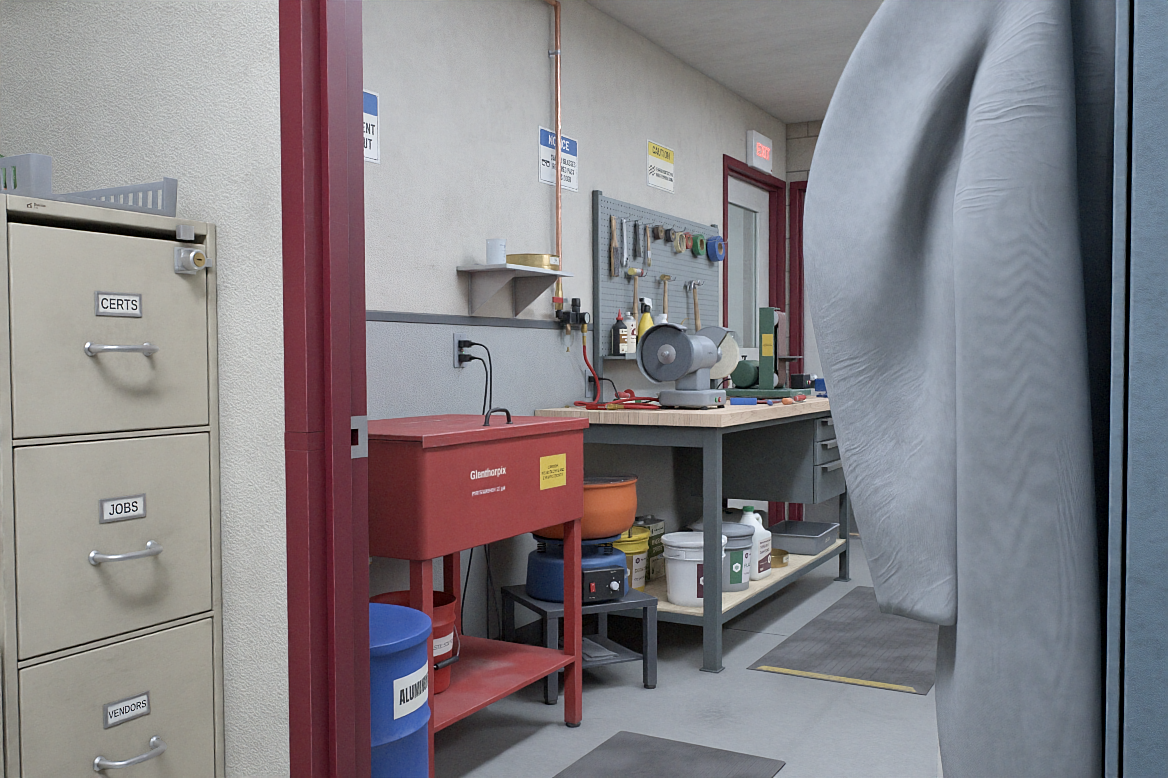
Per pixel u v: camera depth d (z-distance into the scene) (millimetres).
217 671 1774
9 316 1453
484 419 3028
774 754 2882
